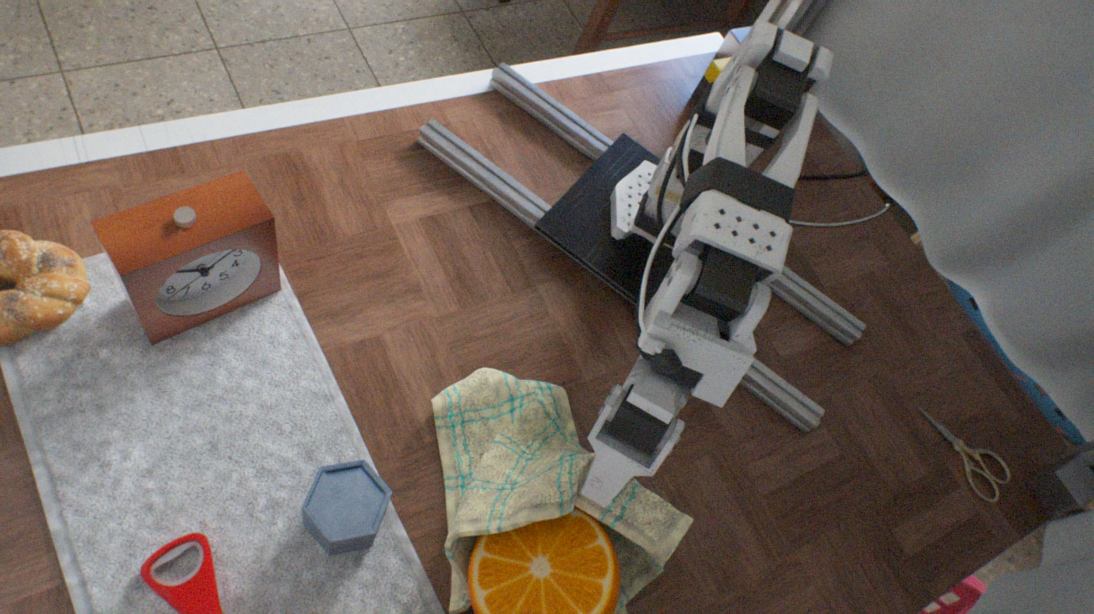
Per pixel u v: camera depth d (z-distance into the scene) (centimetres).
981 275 76.0
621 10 200.4
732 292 37.5
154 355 52.4
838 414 66.0
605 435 42.2
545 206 66.2
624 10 200.8
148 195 58.8
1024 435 70.5
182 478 49.0
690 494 58.4
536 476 47.6
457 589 49.9
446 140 67.4
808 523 59.9
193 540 46.7
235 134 64.1
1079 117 63.8
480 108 72.7
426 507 52.6
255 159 63.0
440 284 61.8
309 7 170.8
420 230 63.9
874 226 79.3
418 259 62.4
